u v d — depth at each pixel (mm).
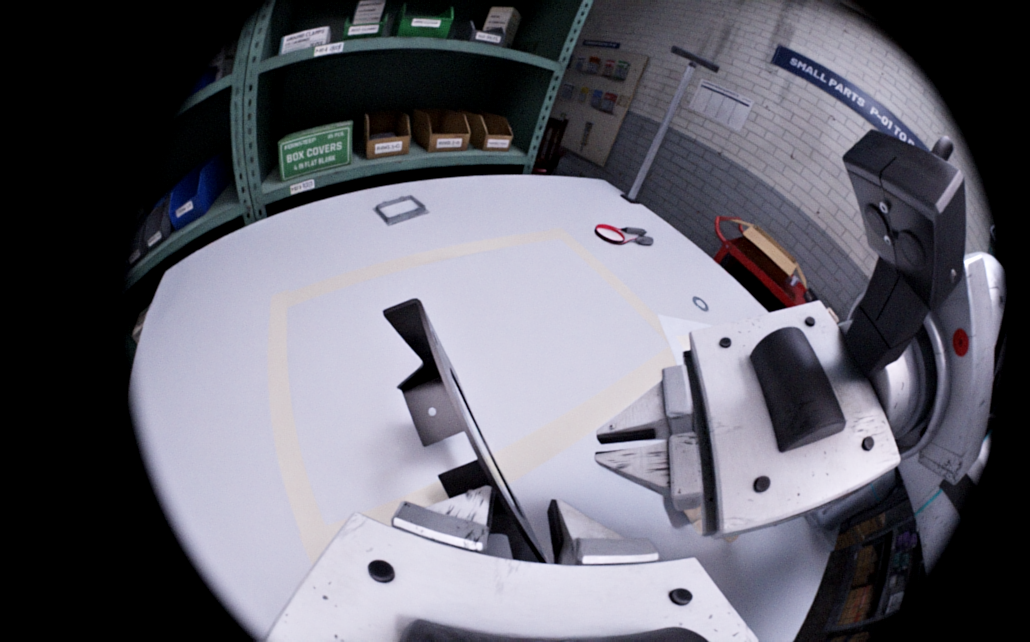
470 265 450
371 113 607
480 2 492
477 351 344
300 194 667
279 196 381
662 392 124
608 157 2106
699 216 1730
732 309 647
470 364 328
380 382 270
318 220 411
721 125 1323
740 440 84
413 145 695
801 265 1276
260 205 345
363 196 512
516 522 80
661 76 1430
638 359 420
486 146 760
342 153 470
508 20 510
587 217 723
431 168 1033
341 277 343
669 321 511
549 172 2037
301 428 193
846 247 992
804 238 1207
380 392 263
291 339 248
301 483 157
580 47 1717
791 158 1073
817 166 960
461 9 487
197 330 152
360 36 246
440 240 473
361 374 266
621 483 279
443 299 383
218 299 204
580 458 289
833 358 83
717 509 74
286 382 213
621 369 396
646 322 488
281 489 139
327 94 467
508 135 794
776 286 958
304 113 452
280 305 266
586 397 347
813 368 76
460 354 333
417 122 691
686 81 600
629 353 423
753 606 166
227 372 166
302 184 416
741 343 115
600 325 445
